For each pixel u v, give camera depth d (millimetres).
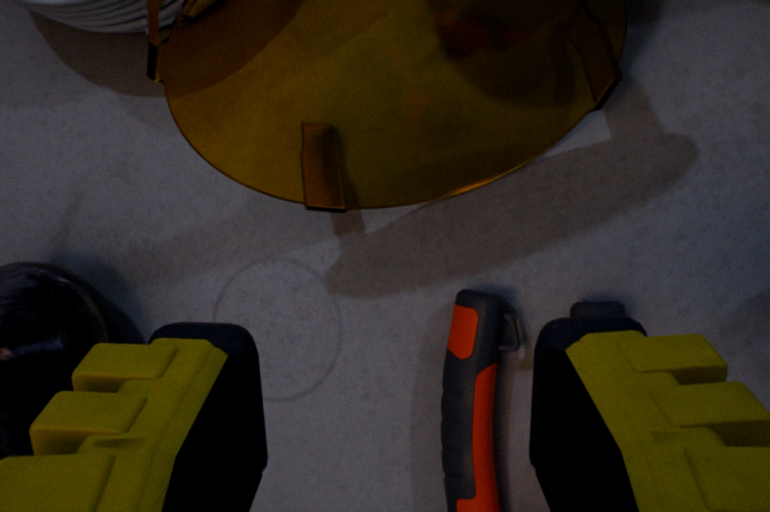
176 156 416
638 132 342
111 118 430
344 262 385
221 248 407
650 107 340
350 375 384
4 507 84
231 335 113
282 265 396
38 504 84
